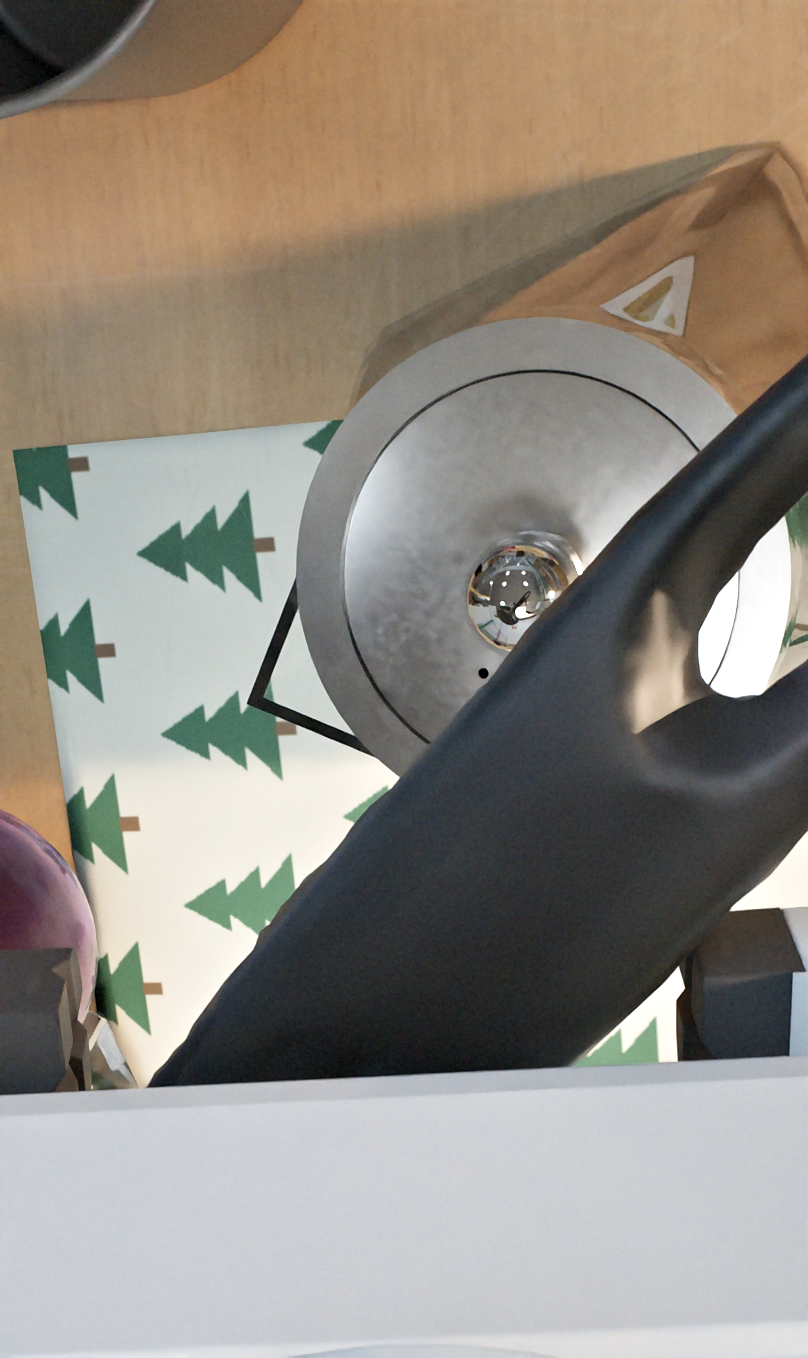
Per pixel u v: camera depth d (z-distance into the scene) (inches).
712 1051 8.57
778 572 15.26
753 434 7.91
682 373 14.98
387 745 16.45
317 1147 6.82
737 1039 8.54
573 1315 6.01
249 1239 6.43
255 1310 6.13
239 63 20.47
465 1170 6.66
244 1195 6.62
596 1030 8.42
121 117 21.21
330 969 8.50
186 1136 6.93
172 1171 6.76
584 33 19.86
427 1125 6.89
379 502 15.85
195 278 21.56
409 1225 6.43
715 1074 7.05
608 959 8.30
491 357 15.27
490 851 8.25
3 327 22.25
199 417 22.04
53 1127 7.03
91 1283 6.30
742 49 19.56
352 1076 8.64
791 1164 6.57
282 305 21.43
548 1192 6.53
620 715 8.07
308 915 8.50
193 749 23.30
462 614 15.97
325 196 20.96
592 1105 6.92
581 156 20.23
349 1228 6.44
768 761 8.07
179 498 22.36
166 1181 6.72
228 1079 8.73
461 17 20.08
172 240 21.49
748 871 8.19
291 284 21.34
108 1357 6.01
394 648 16.20
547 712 8.12
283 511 22.11
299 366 21.59
